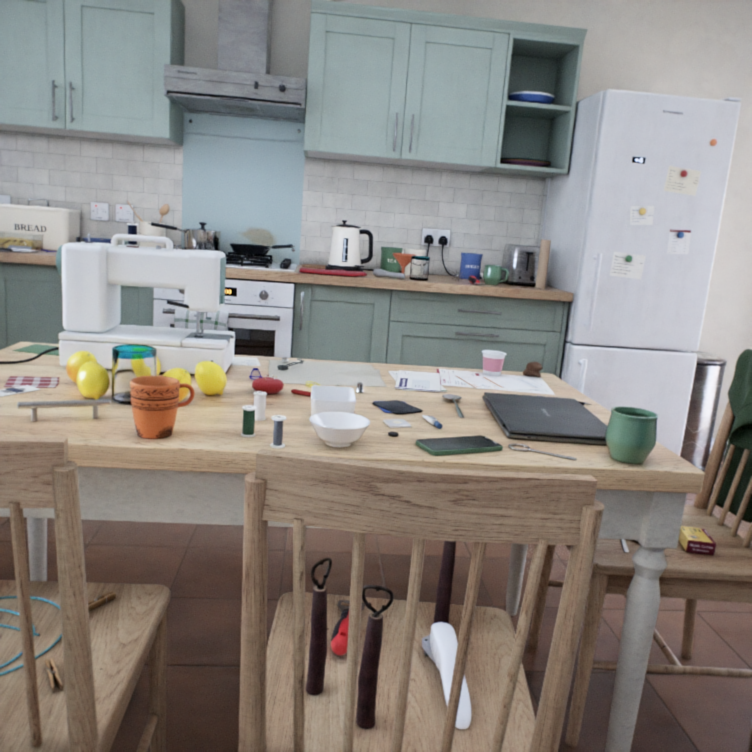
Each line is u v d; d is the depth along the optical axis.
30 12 3.026
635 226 3.102
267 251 3.451
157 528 2.565
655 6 3.538
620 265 3.134
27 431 1.183
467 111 3.261
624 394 3.266
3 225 3.263
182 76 2.993
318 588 1.004
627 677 1.358
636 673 1.351
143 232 3.410
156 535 2.509
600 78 3.591
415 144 3.266
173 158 3.495
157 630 1.278
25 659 0.838
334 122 3.224
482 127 3.282
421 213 3.653
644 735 1.675
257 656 0.840
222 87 3.016
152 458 1.158
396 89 3.208
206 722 1.604
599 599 1.542
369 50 3.170
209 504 1.225
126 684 1.027
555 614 2.188
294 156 3.542
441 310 3.198
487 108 3.258
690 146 3.047
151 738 1.335
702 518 1.837
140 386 1.165
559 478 0.764
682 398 3.294
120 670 1.052
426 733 0.970
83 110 3.126
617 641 2.065
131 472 1.201
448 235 3.679
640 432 1.239
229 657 1.847
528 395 1.668
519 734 0.982
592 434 1.369
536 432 1.357
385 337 3.195
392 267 3.508
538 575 0.790
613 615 2.209
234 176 3.538
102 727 0.934
